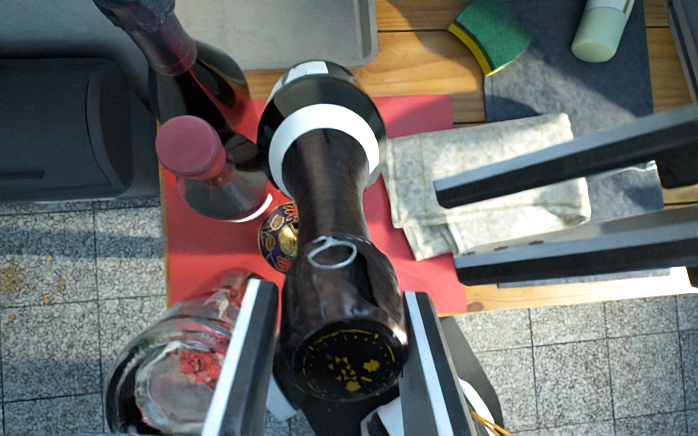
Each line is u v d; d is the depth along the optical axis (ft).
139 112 3.202
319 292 0.375
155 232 4.046
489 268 0.379
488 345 4.362
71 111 2.418
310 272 0.404
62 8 2.316
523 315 4.415
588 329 4.490
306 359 0.361
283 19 1.767
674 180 0.306
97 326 3.957
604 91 1.907
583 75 1.899
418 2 1.842
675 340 4.595
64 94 2.434
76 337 3.933
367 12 1.690
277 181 0.875
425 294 0.446
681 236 0.285
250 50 1.747
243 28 1.748
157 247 4.043
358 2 1.793
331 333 0.352
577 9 1.908
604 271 0.321
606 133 0.306
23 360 3.876
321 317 0.352
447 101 1.836
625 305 4.545
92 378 3.934
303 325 0.358
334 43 1.787
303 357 0.360
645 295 1.905
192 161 0.749
